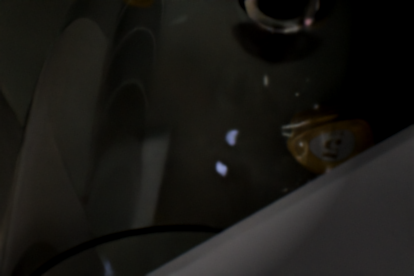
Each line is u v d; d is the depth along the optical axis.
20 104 0.365
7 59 0.358
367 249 0.055
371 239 0.056
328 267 0.056
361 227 0.058
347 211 0.061
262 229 0.066
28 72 0.358
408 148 0.064
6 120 0.469
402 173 0.061
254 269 0.061
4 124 0.466
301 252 0.059
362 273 0.053
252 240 0.065
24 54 0.355
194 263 0.068
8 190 0.449
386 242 0.054
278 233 0.064
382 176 0.063
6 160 0.457
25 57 0.356
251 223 0.069
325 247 0.058
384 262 0.052
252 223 0.069
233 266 0.064
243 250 0.065
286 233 0.063
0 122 0.463
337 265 0.055
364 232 0.057
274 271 0.059
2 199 0.442
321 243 0.059
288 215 0.066
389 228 0.056
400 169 0.062
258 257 0.062
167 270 0.071
